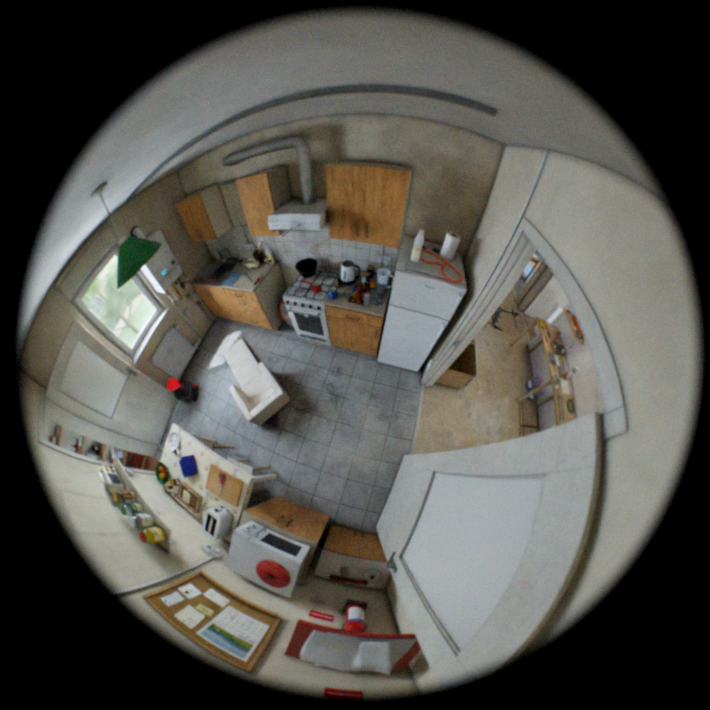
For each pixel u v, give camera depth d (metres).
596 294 0.259
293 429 2.100
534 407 2.153
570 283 0.365
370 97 0.367
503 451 0.526
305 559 0.791
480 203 1.100
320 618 0.386
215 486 1.077
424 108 0.429
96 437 0.633
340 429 2.128
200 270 2.236
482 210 1.144
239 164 1.118
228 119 0.307
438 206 1.270
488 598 0.153
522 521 0.279
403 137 0.837
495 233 0.966
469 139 0.681
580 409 1.317
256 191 1.170
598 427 0.191
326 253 2.023
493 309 1.127
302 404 2.256
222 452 1.866
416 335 1.859
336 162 1.062
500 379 2.465
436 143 0.808
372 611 0.514
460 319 1.520
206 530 0.754
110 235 0.584
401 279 1.359
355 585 0.829
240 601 0.311
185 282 1.978
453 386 2.374
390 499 1.629
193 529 0.733
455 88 0.148
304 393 2.326
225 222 1.702
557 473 0.253
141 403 1.436
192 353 2.391
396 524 1.124
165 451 1.141
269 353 2.588
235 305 2.349
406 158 0.989
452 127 0.646
